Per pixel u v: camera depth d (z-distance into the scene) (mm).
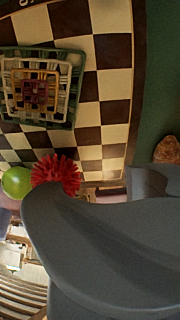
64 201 56
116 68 132
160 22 104
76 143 206
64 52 120
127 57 123
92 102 160
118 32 107
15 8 92
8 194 207
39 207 52
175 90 155
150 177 76
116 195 1467
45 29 108
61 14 99
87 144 206
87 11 96
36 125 181
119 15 96
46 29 108
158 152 209
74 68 132
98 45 117
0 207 3279
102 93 151
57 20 102
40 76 139
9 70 135
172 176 56
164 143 199
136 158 249
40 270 3338
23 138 204
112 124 180
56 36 113
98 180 279
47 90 148
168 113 179
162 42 118
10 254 3836
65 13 98
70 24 105
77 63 130
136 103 157
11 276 2976
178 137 210
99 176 267
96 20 102
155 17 101
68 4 92
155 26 108
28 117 172
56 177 180
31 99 154
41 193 71
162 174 62
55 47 120
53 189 75
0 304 863
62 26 106
